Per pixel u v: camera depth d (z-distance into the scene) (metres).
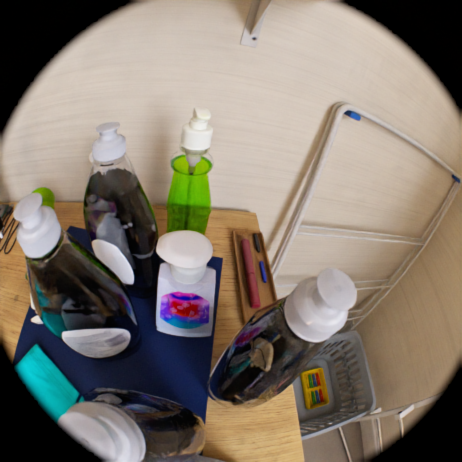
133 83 0.270
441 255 0.593
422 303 0.658
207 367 0.265
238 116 0.343
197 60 0.262
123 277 0.260
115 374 0.226
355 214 0.545
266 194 0.473
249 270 0.361
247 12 0.205
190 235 0.191
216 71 0.280
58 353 0.212
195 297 0.224
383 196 0.506
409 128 0.355
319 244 0.620
